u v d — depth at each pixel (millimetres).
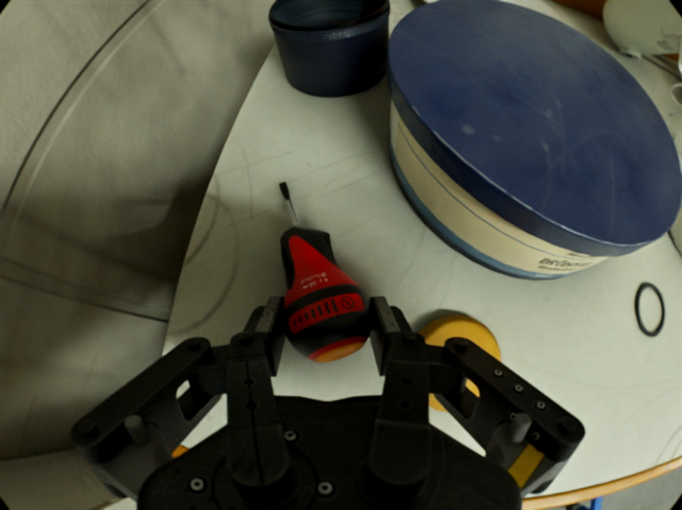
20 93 71
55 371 111
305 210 177
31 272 98
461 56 115
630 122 97
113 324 163
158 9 139
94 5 90
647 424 107
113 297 163
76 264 130
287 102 209
